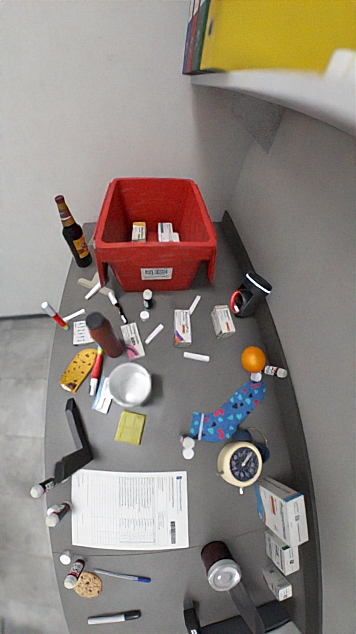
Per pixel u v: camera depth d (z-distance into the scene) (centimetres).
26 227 71.0
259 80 11.5
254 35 11.2
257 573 27.9
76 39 20.0
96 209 72.1
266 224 53.9
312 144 29.6
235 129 48.5
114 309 58.5
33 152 44.7
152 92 36.8
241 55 13.9
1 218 62.8
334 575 19.8
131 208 66.1
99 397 44.7
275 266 52.4
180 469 40.5
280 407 49.7
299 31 9.5
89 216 74.5
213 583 21.8
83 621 17.2
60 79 28.2
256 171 53.5
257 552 30.9
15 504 80.7
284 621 16.2
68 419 39.7
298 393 44.6
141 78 32.8
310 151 30.8
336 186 27.5
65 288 60.0
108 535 30.7
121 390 45.3
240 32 11.0
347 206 26.4
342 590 16.1
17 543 67.4
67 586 18.2
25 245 79.8
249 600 18.0
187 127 47.7
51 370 47.4
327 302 35.0
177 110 42.4
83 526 30.8
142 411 46.1
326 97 6.6
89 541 29.2
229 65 15.3
